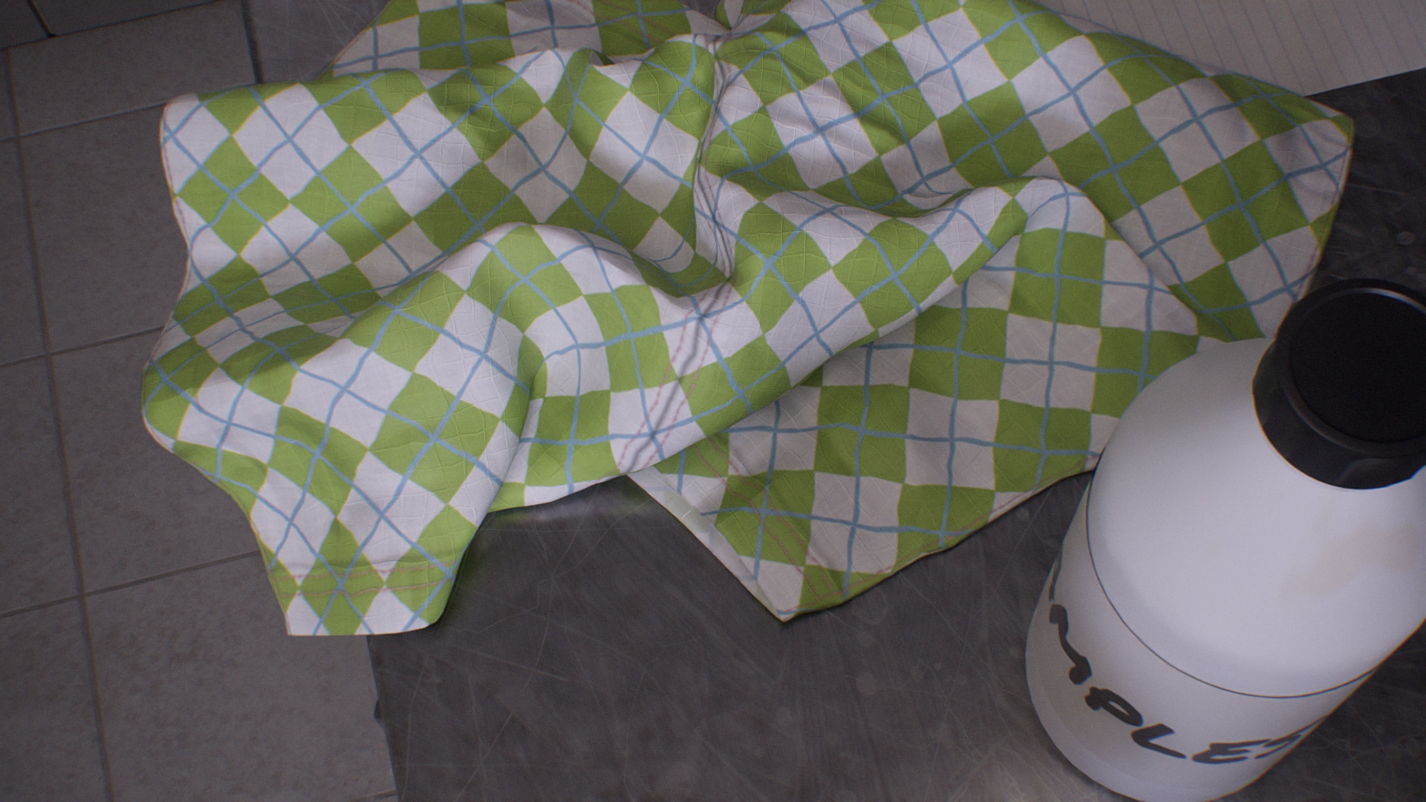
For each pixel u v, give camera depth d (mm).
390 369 522
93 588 1465
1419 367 343
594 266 522
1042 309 561
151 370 552
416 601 525
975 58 577
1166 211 567
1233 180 561
